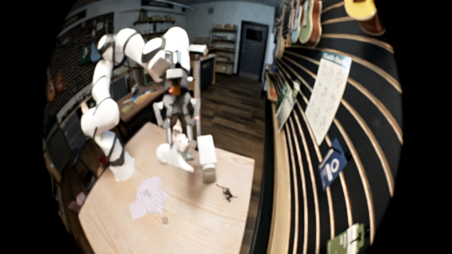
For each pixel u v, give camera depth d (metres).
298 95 0.750
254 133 2.109
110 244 0.159
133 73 2.784
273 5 2.837
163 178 0.535
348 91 0.216
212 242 0.341
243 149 1.798
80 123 1.023
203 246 0.324
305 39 0.435
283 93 1.137
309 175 0.403
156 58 0.237
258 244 0.669
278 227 0.408
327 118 0.348
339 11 0.164
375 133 0.080
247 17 3.558
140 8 2.017
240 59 4.564
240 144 1.876
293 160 0.657
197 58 0.443
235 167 0.644
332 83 0.320
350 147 0.188
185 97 0.302
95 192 0.304
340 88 0.263
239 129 2.162
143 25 2.456
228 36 4.194
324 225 0.183
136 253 0.208
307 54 0.604
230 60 4.368
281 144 0.863
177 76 0.223
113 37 0.289
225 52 4.579
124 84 2.144
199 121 0.610
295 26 0.607
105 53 0.292
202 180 0.537
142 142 0.693
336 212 0.158
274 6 2.897
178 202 0.456
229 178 0.588
